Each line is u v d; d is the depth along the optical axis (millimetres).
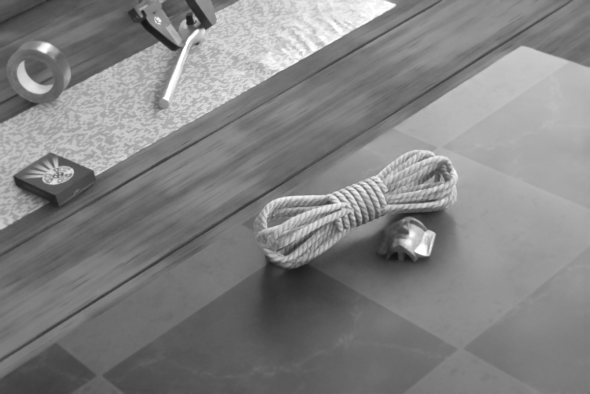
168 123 1752
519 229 1419
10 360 1359
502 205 1464
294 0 2038
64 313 1417
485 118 1635
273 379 1267
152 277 1449
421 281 1366
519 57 1761
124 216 1569
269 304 1372
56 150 1735
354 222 1423
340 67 1819
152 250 1496
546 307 1298
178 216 1550
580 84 1672
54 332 1389
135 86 1864
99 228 1554
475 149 1575
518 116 1627
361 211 1423
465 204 1477
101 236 1538
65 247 1530
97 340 1364
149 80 1873
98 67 1939
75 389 1300
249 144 1672
